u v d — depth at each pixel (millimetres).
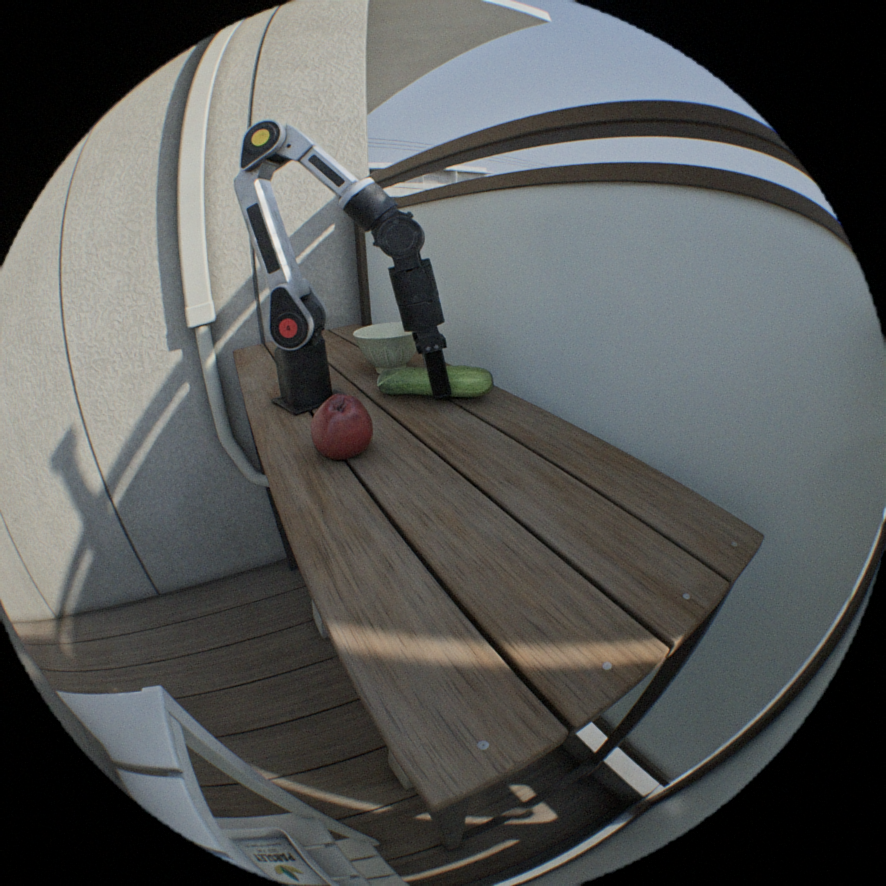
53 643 796
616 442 502
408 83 2260
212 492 1155
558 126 368
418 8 962
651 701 425
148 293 847
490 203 575
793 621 271
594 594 268
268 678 931
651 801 404
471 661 230
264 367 820
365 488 423
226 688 883
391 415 567
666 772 455
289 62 697
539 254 525
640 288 401
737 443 339
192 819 81
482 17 1072
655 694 418
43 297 638
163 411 992
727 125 178
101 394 868
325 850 240
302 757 722
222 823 237
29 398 712
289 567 1335
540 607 264
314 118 846
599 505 360
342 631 254
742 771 151
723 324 320
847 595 188
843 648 112
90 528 959
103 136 483
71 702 113
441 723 191
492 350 693
